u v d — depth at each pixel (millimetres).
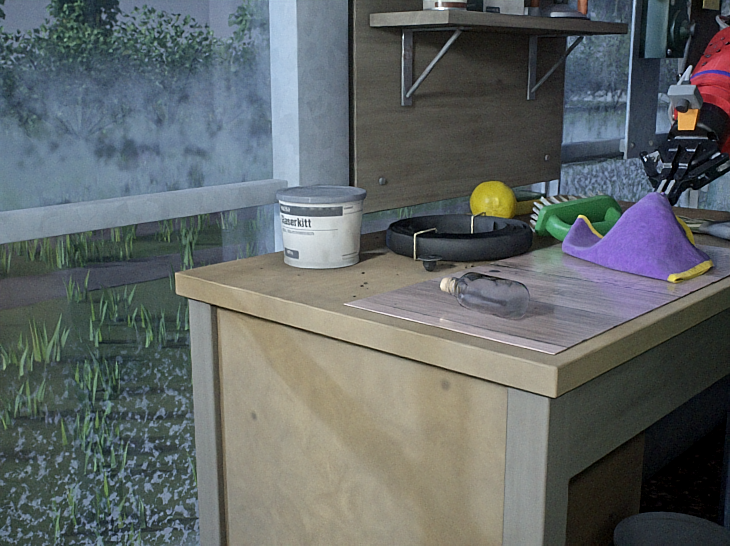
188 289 1095
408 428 911
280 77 1291
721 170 1184
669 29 1983
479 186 1407
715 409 2820
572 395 808
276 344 1030
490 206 1380
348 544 1003
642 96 2085
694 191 2584
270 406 1056
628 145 2069
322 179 1336
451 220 1308
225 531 1163
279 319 988
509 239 1166
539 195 1555
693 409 2675
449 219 1307
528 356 783
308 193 1142
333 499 1007
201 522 1179
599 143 2016
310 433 1015
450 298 975
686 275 1060
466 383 850
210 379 1112
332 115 1332
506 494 826
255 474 1098
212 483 1147
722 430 2824
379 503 958
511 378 789
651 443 2471
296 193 1142
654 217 1109
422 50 1468
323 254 1120
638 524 1661
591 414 870
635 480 1704
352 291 1012
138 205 1132
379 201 1443
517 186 1746
